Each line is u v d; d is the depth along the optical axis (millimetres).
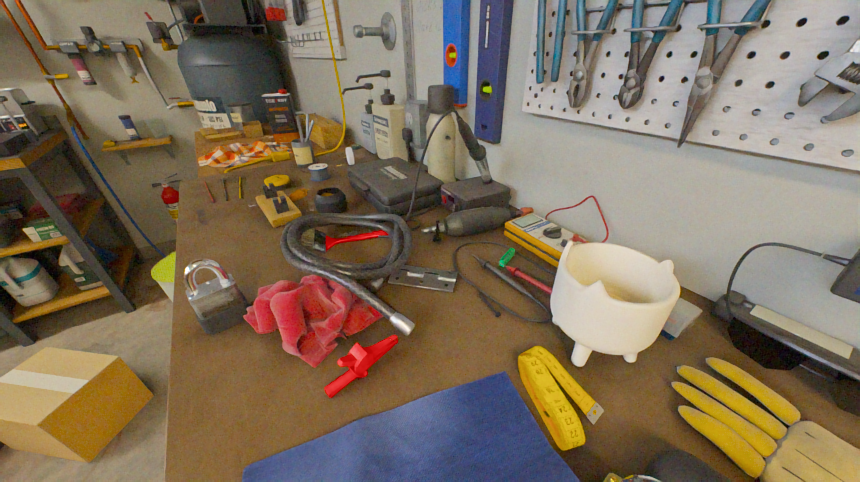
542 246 507
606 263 368
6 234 1447
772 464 253
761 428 277
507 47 567
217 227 632
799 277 353
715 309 398
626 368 342
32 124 1538
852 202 305
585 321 302
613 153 479
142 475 1087
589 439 282
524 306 426
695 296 437
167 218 2201
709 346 365
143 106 1889
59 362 1174
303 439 286
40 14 1544
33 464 1122
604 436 283
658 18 364
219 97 1691
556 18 461
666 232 453
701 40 340
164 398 1328
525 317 409
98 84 1750
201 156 1194
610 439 281
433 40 739
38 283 1584
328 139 1276
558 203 593
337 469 260
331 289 421
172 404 316
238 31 1709
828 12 268
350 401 316
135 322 1705
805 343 338
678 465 231
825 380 326
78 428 1083
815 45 279
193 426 297
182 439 288
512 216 605
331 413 306
